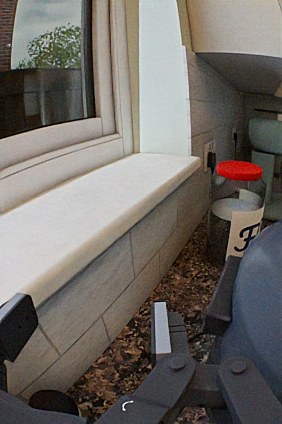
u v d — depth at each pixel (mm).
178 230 561
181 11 425
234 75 835
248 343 121
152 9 430
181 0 416
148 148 620
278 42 373
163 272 517
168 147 589
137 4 438
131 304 397
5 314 75
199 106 589
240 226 455
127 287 373
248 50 435
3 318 72
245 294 154
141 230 387
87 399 231
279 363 88
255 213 444
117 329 364
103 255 300
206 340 339
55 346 226
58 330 232
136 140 629
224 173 453
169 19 428
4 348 65
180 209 549
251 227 456
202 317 393
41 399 152
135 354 325
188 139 552
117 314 356
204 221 751
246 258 194
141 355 323
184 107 523
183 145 566
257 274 160
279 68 515
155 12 432
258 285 149
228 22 418
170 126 562
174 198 502
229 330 166
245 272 176
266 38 387
